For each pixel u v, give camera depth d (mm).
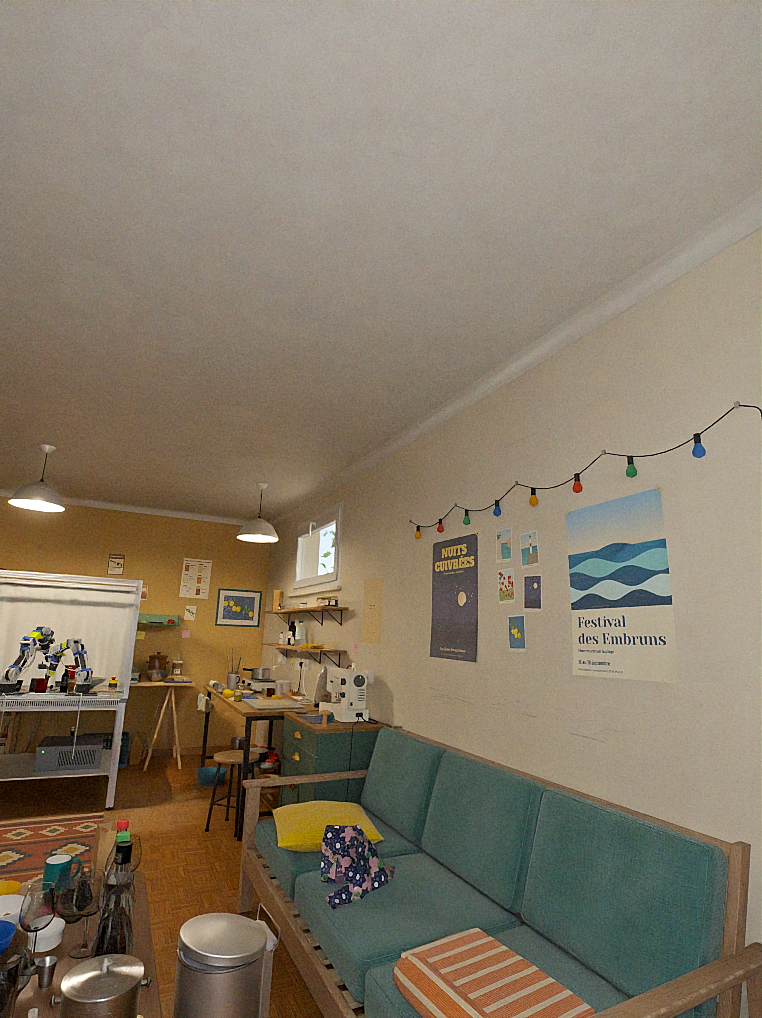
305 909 1715
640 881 1292
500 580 2264
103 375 2586
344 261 1740
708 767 1377
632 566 1679
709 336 1539
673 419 1615
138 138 1305
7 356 2418
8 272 1827
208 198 1493
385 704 3044
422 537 2918
